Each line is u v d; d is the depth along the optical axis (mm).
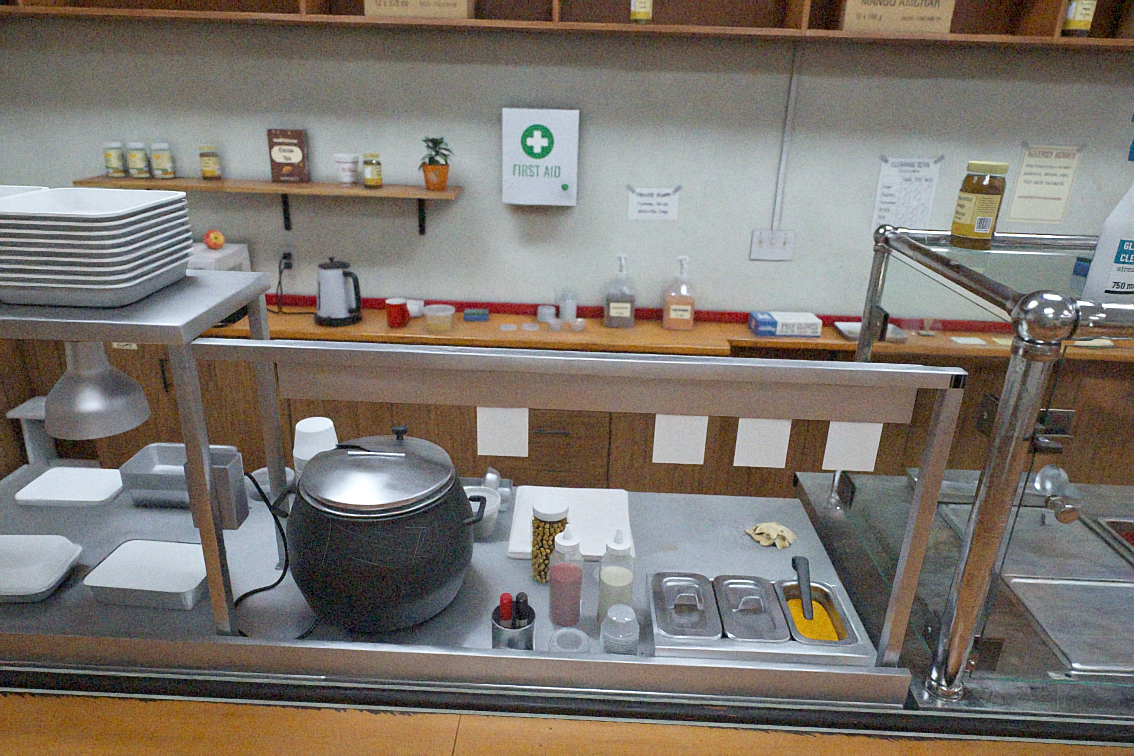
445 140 2846
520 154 2739
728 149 2823
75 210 1247
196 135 2870
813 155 2820
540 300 3061
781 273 2987
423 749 1159
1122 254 1085
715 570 1560
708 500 1822
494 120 2814
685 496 1837
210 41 2747
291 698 1232
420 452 1386
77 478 1798
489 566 1550
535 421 2919
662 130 2806
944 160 2811
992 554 1143
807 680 1221
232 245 2932
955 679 1231
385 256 3017
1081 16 2400
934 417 1087
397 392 1112
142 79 2803
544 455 2971
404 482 1295
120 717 1199
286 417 2949
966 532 1162
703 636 1246
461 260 3012
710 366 1054
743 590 1376
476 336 2797
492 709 1226
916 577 1169
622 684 1237
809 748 1182
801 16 2413
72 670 1262
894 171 2829
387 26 2599
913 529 1140
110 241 1055
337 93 2798
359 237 2992
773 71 2720
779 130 2792
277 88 2798
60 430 1217
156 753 1138
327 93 2799
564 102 2782
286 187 2744
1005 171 1423
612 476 2995
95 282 1075
